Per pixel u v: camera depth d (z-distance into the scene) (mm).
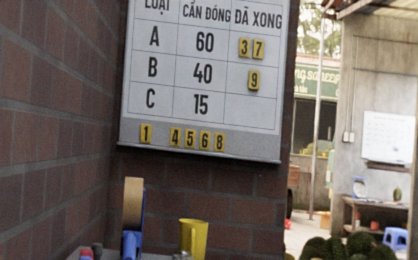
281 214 2578
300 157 15060
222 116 2557
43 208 1389
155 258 1715
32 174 1268
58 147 1507
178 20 2553
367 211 10892
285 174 2580
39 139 1308
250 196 2573
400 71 10938
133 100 2543
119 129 2541
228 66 2560
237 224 2570
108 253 1707
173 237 2559
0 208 1062
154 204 2557
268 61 2567
